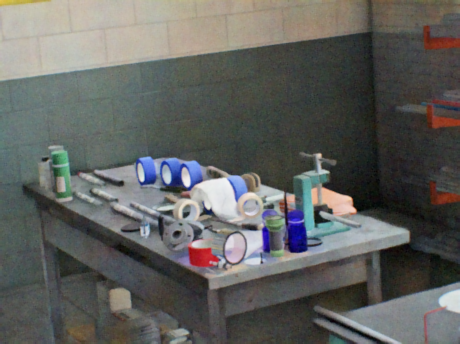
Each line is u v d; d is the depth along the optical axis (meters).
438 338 2.713
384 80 7.311
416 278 6.010
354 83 7.351
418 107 5.932
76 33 6.386
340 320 2.859
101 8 6.435
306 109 7.203
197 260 3.467
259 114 7.042
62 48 6.359
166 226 3.893
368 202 7.551
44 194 4.696
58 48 6.348
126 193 4.589
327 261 3.544
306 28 7.112
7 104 6.255
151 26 6.601
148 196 4.501
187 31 6.717
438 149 6.925
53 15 6.305
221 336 3.535
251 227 3.826
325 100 7.263
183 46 6.720
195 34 6.746
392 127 7.319
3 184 6.313
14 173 6.334
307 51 7.142
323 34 7.180
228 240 3.678
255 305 3.612
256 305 3.614
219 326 3.526
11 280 6.421
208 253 3.455
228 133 6.956
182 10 6.681
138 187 4.684
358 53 7.331
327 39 7.200
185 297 3.621
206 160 6.910
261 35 6.964
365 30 7.330
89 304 6.017
